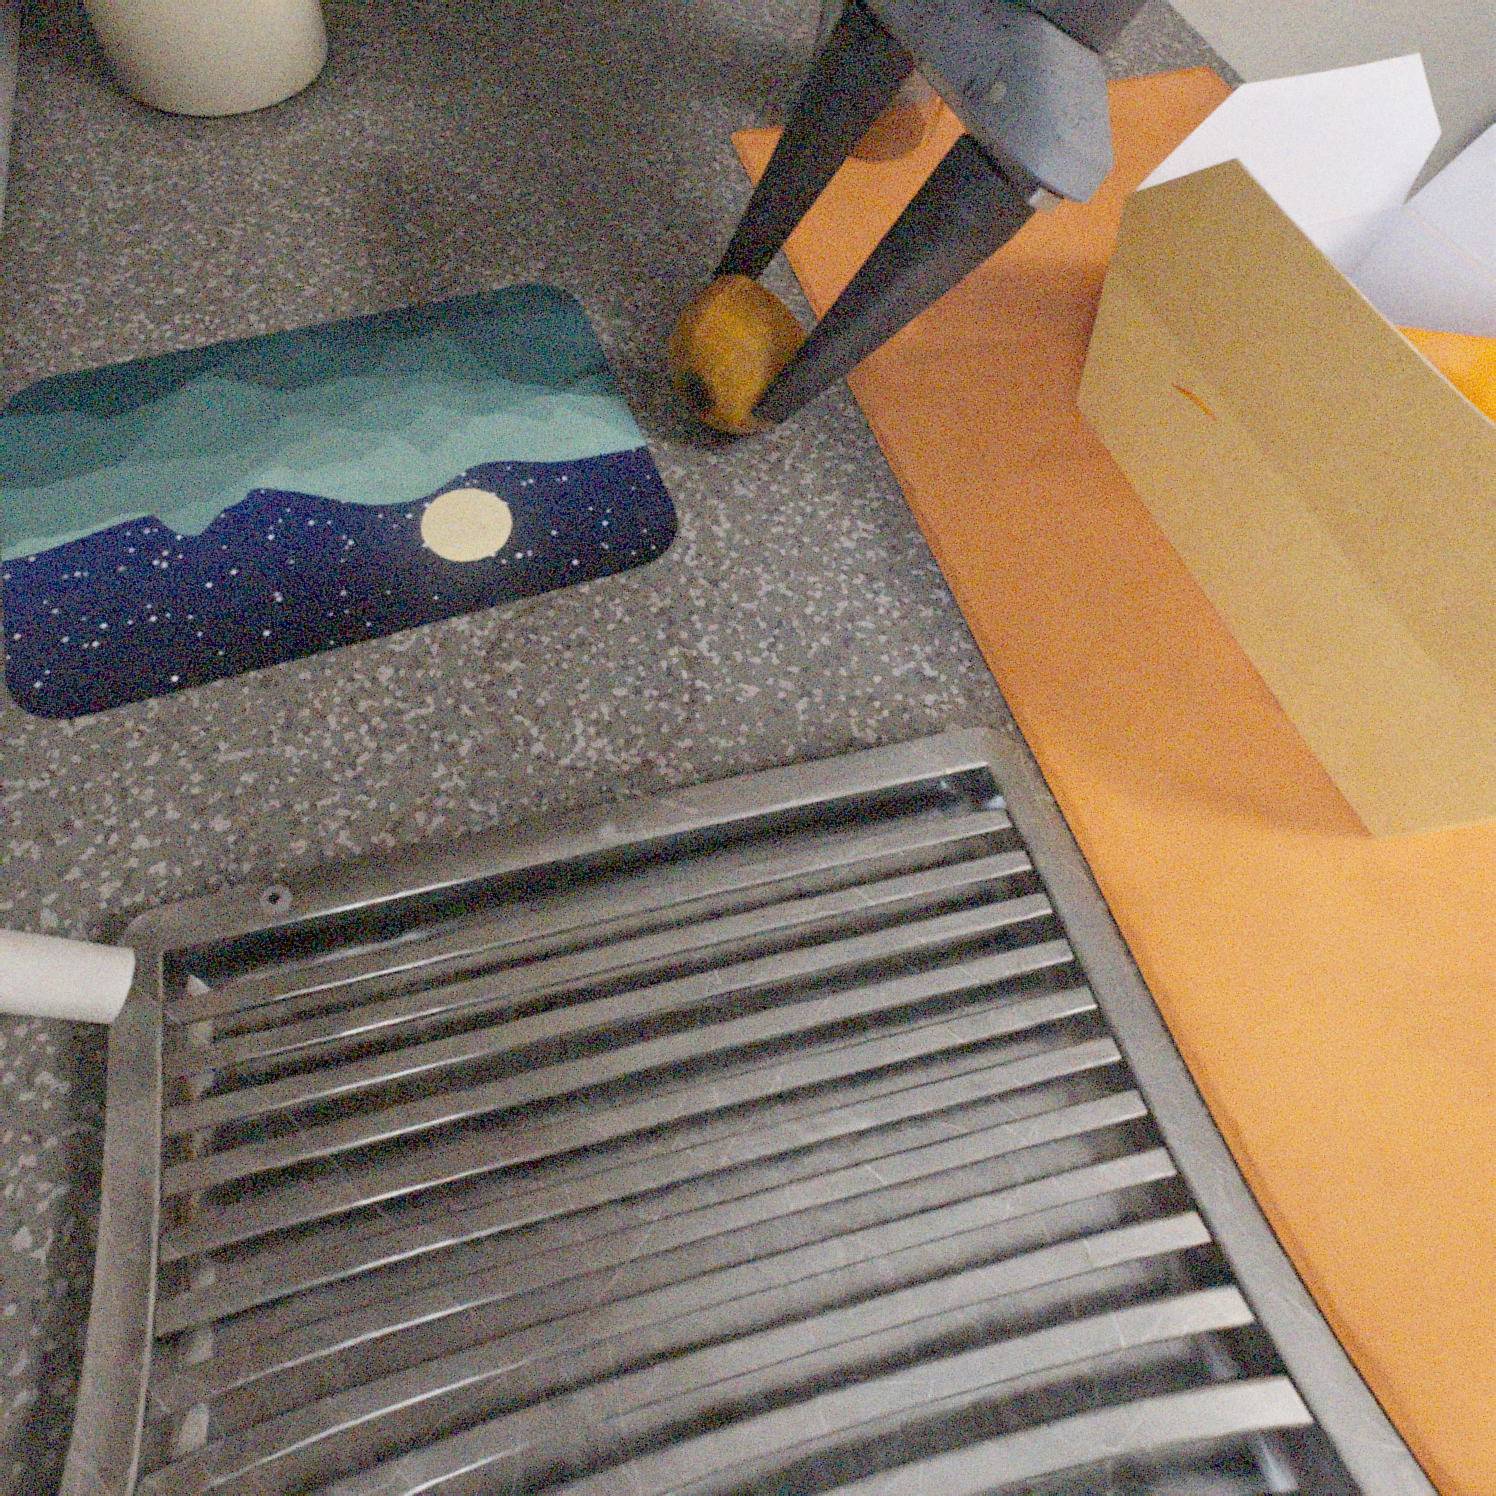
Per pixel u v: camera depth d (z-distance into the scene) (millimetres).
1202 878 307
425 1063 252
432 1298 227
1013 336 431
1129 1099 252
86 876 299
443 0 563
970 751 299
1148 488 377
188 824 308
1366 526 280
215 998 259
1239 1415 224
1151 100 527
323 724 327
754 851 302
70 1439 216
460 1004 259
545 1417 217
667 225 466
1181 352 339
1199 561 359
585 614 352
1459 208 366
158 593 351
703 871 299
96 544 361
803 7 569
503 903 291
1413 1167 270
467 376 411
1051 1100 270
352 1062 252
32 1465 234
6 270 437
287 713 329
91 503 371
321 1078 249
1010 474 390
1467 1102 279
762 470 389
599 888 295
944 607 358
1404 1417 247
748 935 271
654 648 345
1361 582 291
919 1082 271
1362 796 314
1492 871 312
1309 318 272
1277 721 336
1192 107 524
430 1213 252
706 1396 235
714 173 488
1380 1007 289
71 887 297
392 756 321
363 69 525
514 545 366
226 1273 245
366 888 273
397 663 340
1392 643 287
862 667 343
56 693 330
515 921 271
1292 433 297
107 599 349
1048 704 337
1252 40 1131
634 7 565
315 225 459
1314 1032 285
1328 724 319
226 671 335
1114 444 391
